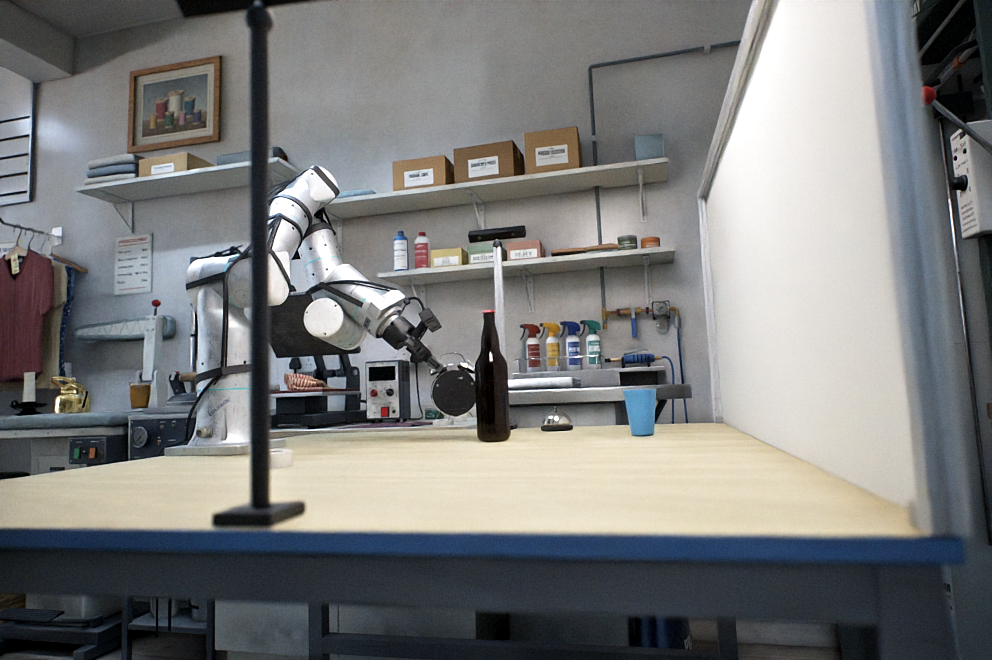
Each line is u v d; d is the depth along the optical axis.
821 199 0.691
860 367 0.603
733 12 2.432
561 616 1.932
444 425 1.961
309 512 0.614
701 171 2.408
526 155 2.373
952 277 1.794
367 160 2.769
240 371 1.379
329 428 2.092
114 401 2.987
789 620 0.452
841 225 0.631
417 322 2.641
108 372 3.011
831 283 0.675
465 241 2.620
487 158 2.413
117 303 3.035
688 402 2.343
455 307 2.605
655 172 2.325
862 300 0.586
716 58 2.432
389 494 0.705
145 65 3.124
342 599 0.529
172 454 1.336
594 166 2.284
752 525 0.482
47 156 3.229
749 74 1.037
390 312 1.530
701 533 0.463
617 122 2.506
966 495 0.426
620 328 2.430
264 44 0.628
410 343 1.485
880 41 0.465
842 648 1.965
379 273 2.458
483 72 2.669
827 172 0.665
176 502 0.711
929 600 0.434
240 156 2.788
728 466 0.820
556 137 2.354
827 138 0.657
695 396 2.339
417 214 2.686
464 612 1.898
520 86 2.622
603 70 2.540
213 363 1.366
